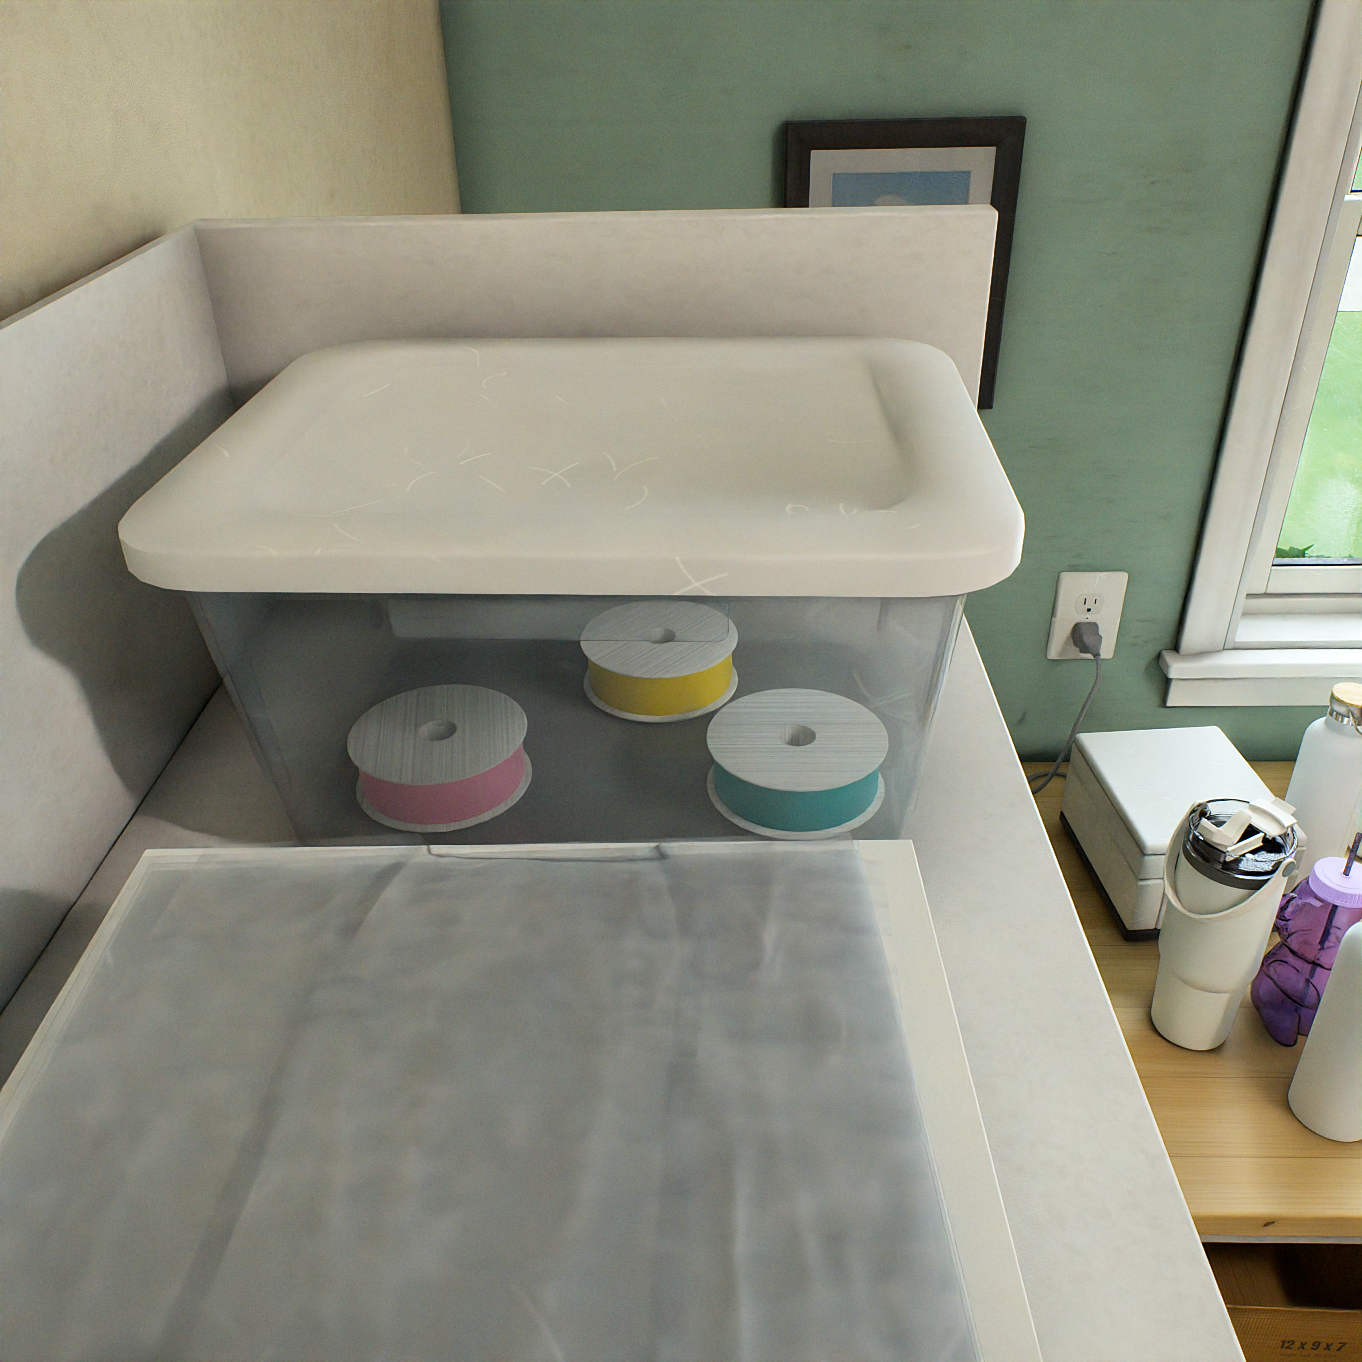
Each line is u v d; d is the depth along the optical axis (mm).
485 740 500
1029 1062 387
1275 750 1608
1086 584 1483
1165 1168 353
